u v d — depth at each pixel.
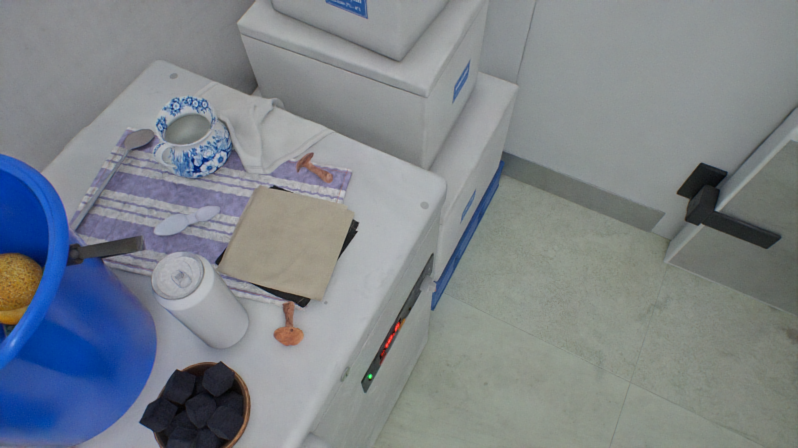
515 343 1.533
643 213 1.630
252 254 0.737
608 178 1.591
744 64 1.117
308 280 0.713
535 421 1.429
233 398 0.601
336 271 0.734
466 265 1.659
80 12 0.914
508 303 1.593
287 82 1.142
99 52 0.979
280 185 0.801
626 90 1.312
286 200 0.778
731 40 1.090
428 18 1.002
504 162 1.669
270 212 0.769
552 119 1.511
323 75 1.063
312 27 1.040
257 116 0.852
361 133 1.171
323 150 0.836
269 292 0.710
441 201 0.812
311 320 0.701
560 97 1.433
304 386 0.659
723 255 1.465
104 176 0.822
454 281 1.634
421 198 0.786
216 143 0.783
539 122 1.546
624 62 1.252
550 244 1.683
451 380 1.489
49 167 0.840
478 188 1.446
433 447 1.406
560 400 1.453
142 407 0.654
